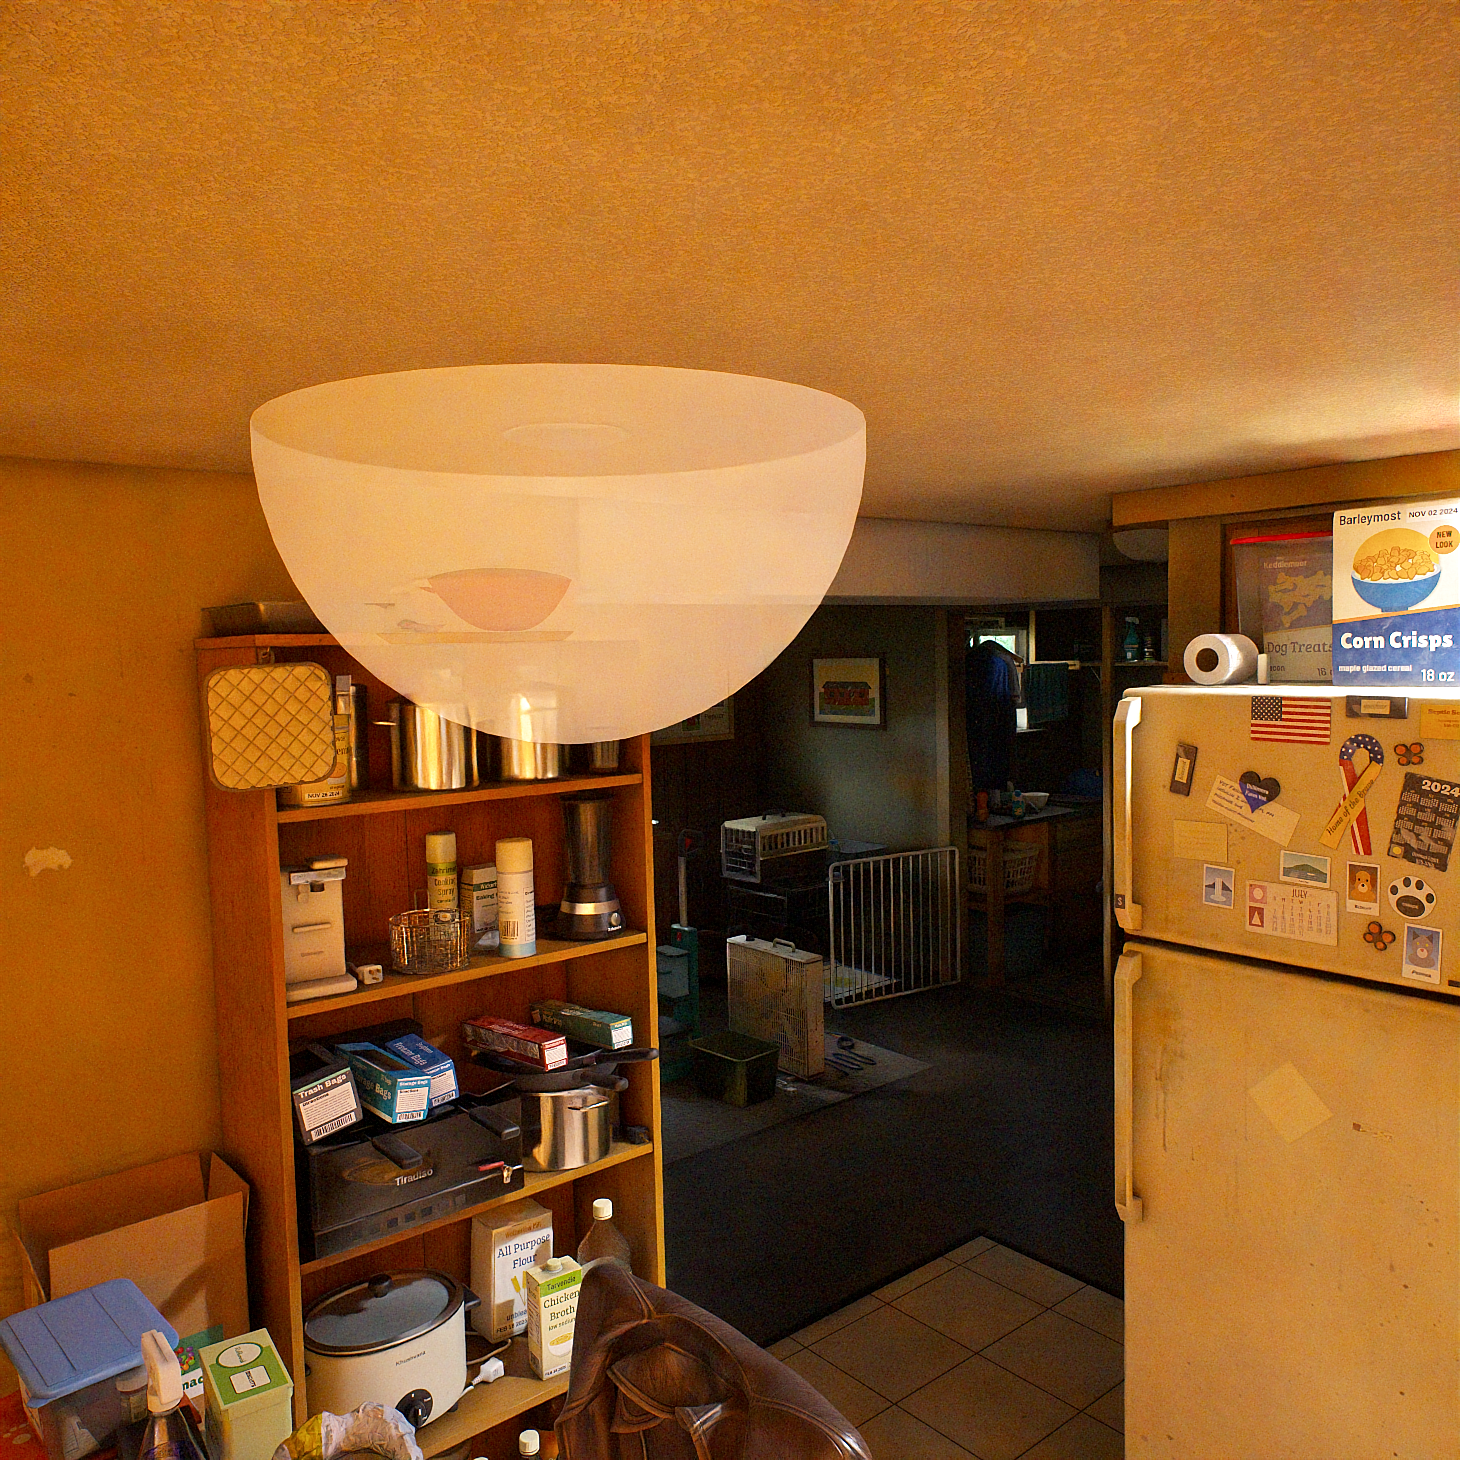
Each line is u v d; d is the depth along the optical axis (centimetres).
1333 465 229.4
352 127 72.4
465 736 204.3
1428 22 63.1
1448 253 101.9
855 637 659.2
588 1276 148.6
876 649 647.5
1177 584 260.4
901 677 634.7
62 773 191.0
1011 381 148.1
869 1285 335.3
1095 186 84.8
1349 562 195.5
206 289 103.3
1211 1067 207.5
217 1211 185.9
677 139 75.3
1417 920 180.1
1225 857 203.0
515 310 112.0
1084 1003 588.4
